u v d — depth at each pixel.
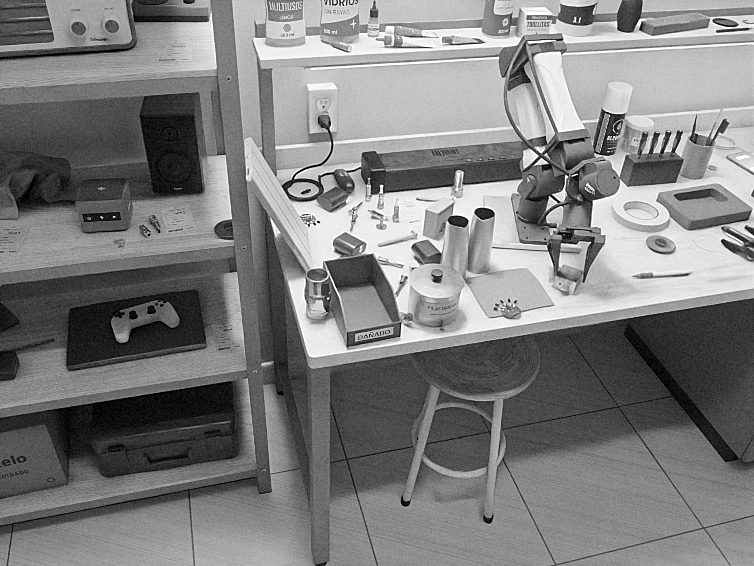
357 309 1.357
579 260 1.525
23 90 1.136
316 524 1.661
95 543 1.813
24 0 1.148
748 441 1.989
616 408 2.264
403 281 1.418
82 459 1.872
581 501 1.980
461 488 1.996
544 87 1.422
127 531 1.843
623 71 1.914
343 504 1.938
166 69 1.187
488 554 1.838
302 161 1.779
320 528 1.675
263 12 1.566
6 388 1.557
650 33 1.653
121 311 1.706
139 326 1.708
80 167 1.625
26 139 1.598
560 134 1.383
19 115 1.562
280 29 1.459
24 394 1.546
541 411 2.238
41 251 1.365
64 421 1.894
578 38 1.616
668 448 2.143
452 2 1.667
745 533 1.921
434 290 1.293
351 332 1.259
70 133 1.617
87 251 1.371
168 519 1.877
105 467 1.800
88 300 1.804
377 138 1.807
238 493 1.950
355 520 1.900
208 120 1.686
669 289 1.457
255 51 1.494
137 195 1.540
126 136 1.656
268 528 1.869
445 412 2.218
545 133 1.499
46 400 1.546
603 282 1.466
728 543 1.894
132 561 1.778
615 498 1.993
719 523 1.945
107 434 1.755
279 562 1.795
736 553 1.872
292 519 1.894
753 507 1.989
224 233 1.425
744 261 1.550
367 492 1.971
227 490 1.956
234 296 1.843
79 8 1.179
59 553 1.786
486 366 1.651
